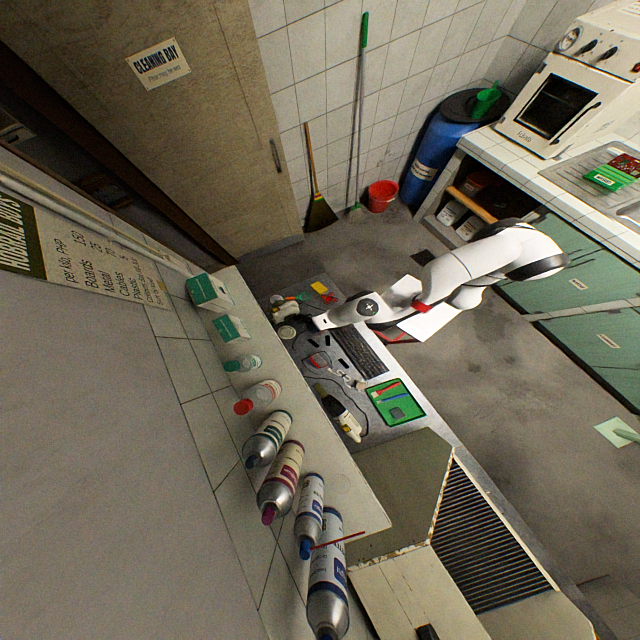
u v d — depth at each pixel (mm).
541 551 730
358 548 487
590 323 1263
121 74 730
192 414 384
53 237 350
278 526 402
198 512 290
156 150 978
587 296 1195
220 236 1683
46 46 631
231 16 693
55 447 207
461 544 682
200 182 1198
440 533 766
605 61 804
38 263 300
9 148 384
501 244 403
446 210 1783
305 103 1167
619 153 1068
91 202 518
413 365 1680
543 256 418
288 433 514
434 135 1468
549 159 1118
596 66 826
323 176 1702
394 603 428
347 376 985
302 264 2102
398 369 968
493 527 684
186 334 526
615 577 1199
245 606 269
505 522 681
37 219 344
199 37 711
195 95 845
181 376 419
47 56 647
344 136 1440
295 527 348
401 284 1159
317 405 522
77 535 186
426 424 889
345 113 1297
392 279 1914
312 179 1689
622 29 752
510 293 1606
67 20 603
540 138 1071
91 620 166
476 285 644
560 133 980
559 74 909
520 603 626
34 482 183
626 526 1250
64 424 223
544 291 1382
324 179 1735
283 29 881
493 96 1232
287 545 392
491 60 1321
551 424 1441
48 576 162
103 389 279
